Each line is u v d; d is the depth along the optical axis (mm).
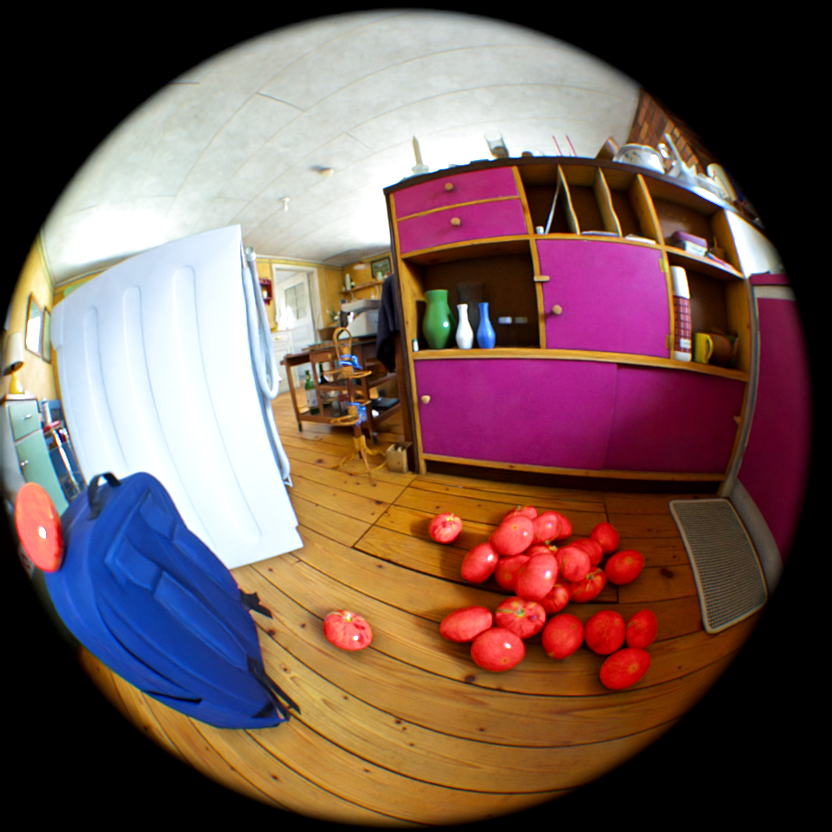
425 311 835
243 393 508
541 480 796
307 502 884
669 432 507
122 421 345
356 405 998
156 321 355
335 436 1507
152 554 180
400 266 756
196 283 386
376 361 4963
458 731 176
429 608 454
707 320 387
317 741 149
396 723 204
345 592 510
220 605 292
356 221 2679
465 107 726
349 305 1111
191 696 84
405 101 693
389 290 1020
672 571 303
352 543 675
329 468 1130
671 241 369
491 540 556
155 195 714
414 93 611
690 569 267
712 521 330
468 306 853
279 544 622
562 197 506
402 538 681
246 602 313
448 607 450
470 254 731
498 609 377
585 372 607
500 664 265
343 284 4727
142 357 355
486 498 804
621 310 490
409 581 533
